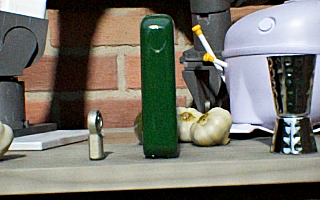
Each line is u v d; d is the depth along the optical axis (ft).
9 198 1.908
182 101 3.691
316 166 1.849
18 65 2.593
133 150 2.216
